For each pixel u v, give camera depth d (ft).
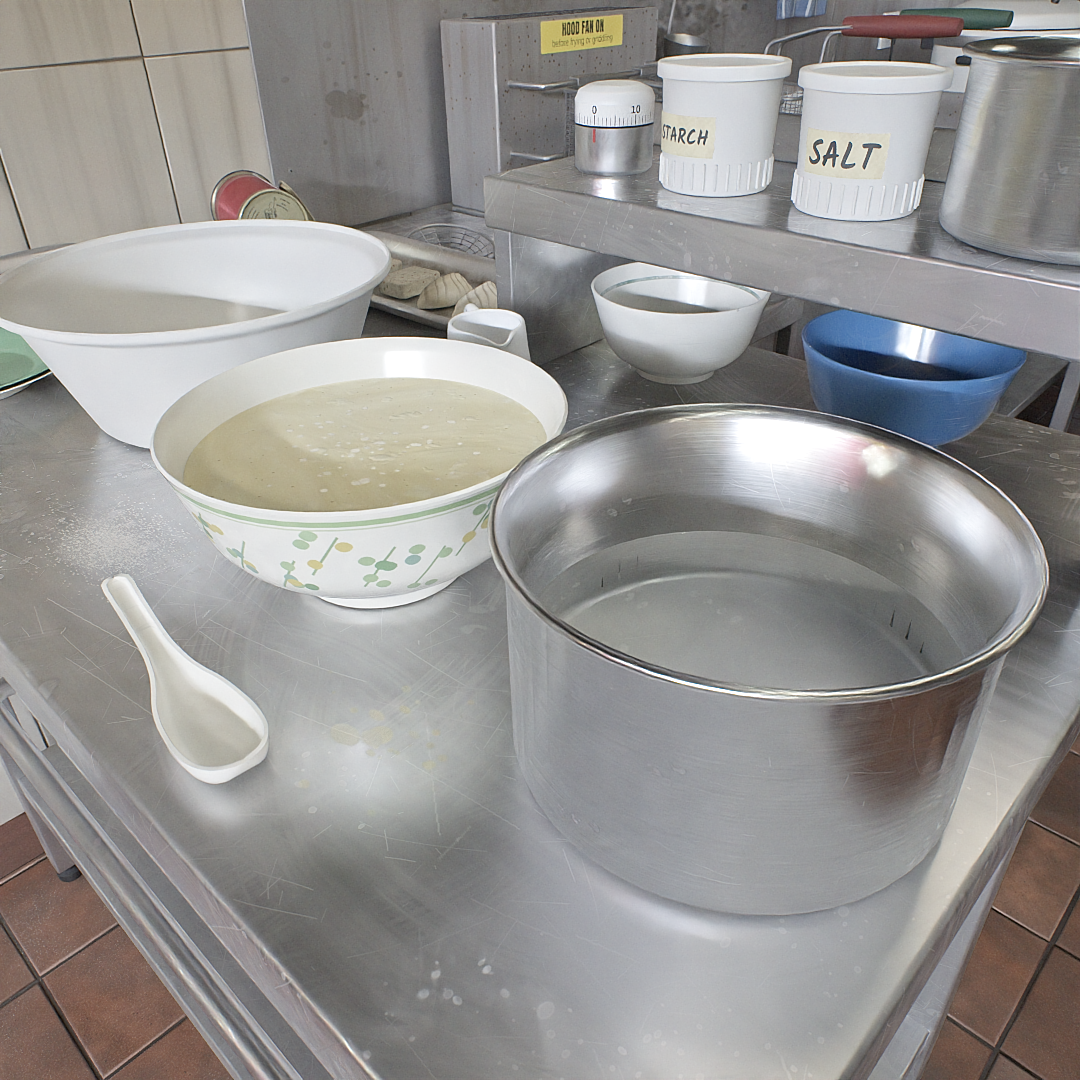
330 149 4.484
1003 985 4.093
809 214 1.924
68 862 4.590
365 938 1.117
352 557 1.409
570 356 2.718
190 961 1.383
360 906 1.155
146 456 2.225
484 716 1.439
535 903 1.153
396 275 3.235
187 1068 3.863
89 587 1.761
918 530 1.353
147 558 1.842
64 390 2.583
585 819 1.147
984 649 0.946
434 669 1.536
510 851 1.221
